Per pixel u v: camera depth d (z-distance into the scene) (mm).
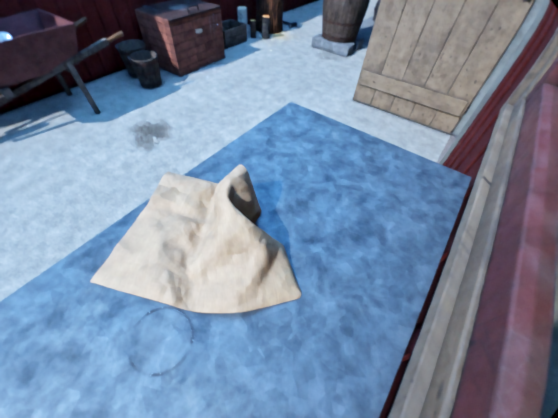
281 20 3735
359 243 448
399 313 374
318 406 303
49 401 298
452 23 1828
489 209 376
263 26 3517
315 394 310
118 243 430
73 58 2013
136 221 462
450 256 370
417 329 389
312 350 341
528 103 522
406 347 346
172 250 417
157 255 403
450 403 215
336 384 317
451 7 1780
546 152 354
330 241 449
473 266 316
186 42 2681
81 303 370
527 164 353
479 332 236
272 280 382
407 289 398
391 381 321
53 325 350
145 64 2449
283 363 330
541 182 315
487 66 1858
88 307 366
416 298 389
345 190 527
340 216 484
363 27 4120
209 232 426
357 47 3444
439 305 307
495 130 572
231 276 373
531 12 1583
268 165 568
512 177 378
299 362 331
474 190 452
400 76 2226
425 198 520
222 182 418
